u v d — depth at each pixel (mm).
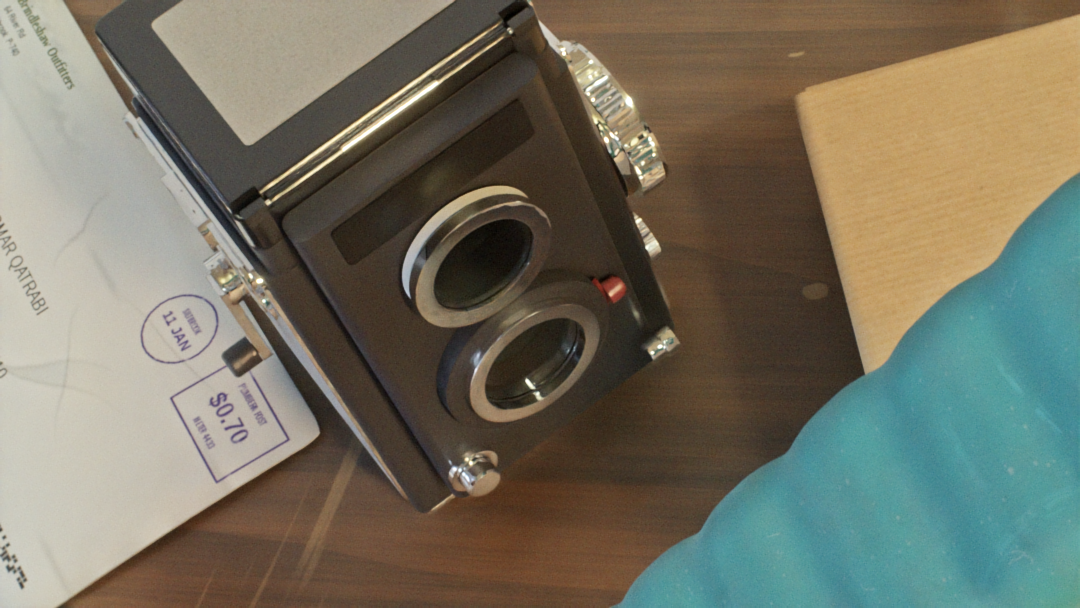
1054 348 213
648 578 273
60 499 616
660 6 657
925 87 558
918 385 229
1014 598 224
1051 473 217
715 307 601
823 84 569
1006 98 551
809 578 249
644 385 594
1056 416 215
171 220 658
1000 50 558
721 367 591
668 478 578
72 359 639
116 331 640
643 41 652
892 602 237
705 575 263
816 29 639
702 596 265
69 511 613
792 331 591
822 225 606
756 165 621
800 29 641
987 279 221
